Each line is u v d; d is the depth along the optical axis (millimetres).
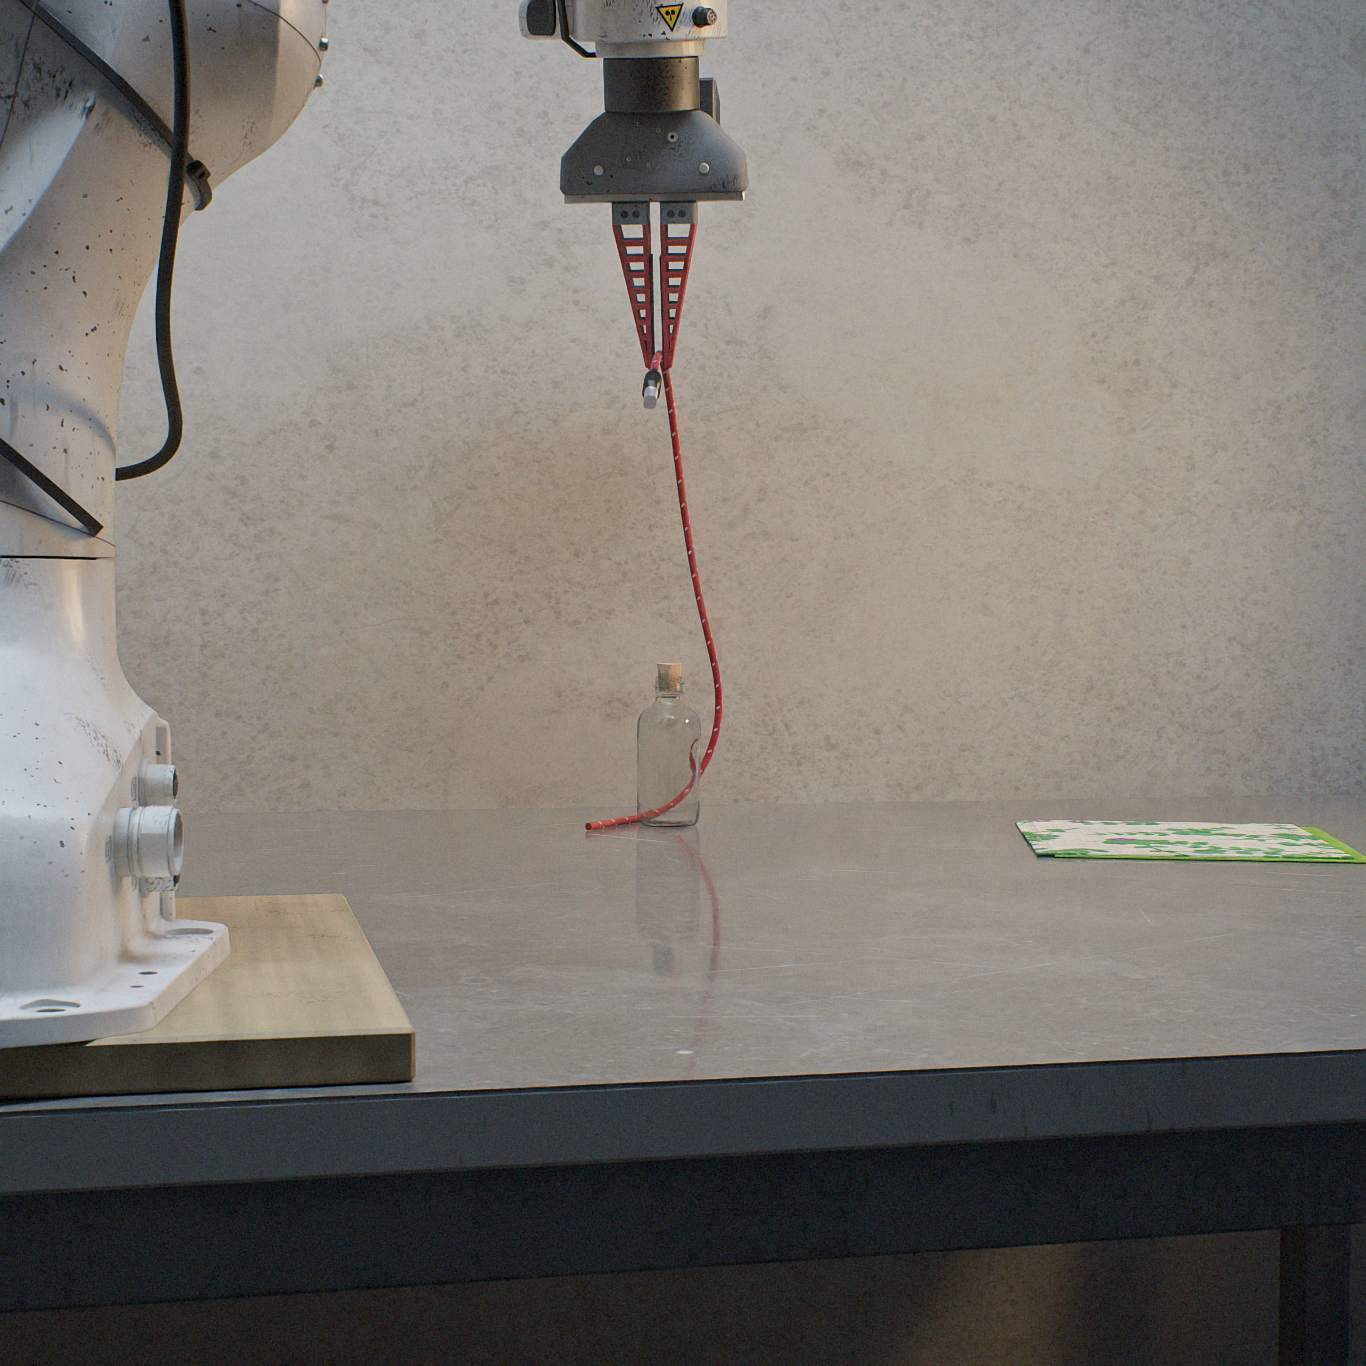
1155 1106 695
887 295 1578
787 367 1564
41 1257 629
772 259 1558
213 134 744
